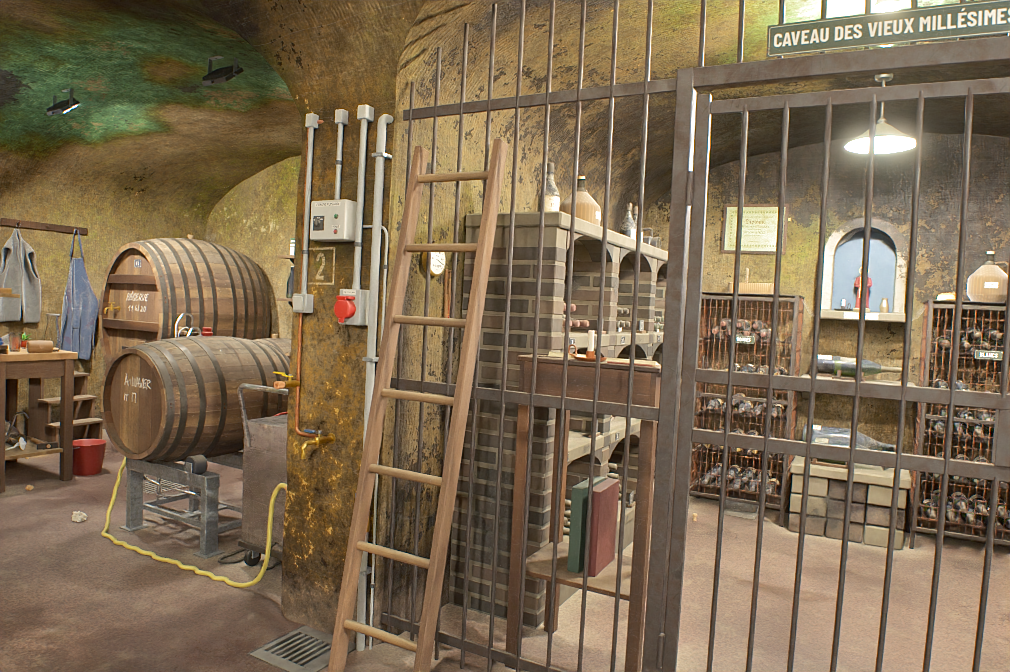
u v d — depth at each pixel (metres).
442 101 2.670
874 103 1.751
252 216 6.753
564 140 3.556
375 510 2.501
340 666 2.203
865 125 4.166
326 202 2.525
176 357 3.295
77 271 5.876
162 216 6.630
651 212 5.109
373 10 2.318
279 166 6.563
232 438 3.513
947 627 2.898
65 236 5.818
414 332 2.648
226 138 5.751
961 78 3.250
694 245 1.978
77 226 5.906
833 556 3.783
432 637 2.081
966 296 4.143
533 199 3.485
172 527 3.712
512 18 2.474
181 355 3.322
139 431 3.331
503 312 2.822
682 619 2.909
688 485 1.998
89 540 3.426
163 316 5.485
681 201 1.982
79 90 4.546
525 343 2.772
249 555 3.215
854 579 3.442
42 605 2.674
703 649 2.644
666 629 2.022
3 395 4.088
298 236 2.702
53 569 3.033
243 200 6.823
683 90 1.976
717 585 1.957
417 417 2.696
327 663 2.402
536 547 2.754
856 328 4.451
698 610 3.007
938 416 3.870
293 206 6.478
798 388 1.850
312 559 2.665
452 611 2.886
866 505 4.203
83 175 5.752
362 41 2.411
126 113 5.011
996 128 3.906
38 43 3.833
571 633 2.737
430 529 2.819
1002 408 1.621
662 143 4.179
